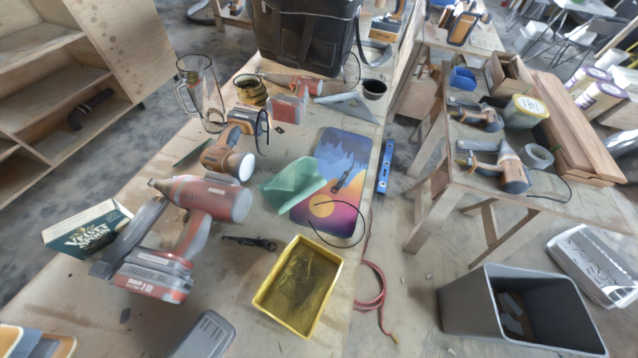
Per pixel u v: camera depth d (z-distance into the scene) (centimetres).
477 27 185.1
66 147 157.2
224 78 242.1
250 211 55.3
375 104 85.6
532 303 115.3
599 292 139.4
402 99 204.4
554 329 103.7
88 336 38.9
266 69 92.2
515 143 110.0
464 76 138.5
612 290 139.4
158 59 198.7
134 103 188.9
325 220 55.4
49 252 129.2
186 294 42.2
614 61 339.4
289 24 80.7
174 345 39.3
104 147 175.0
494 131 110.1
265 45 88.8
